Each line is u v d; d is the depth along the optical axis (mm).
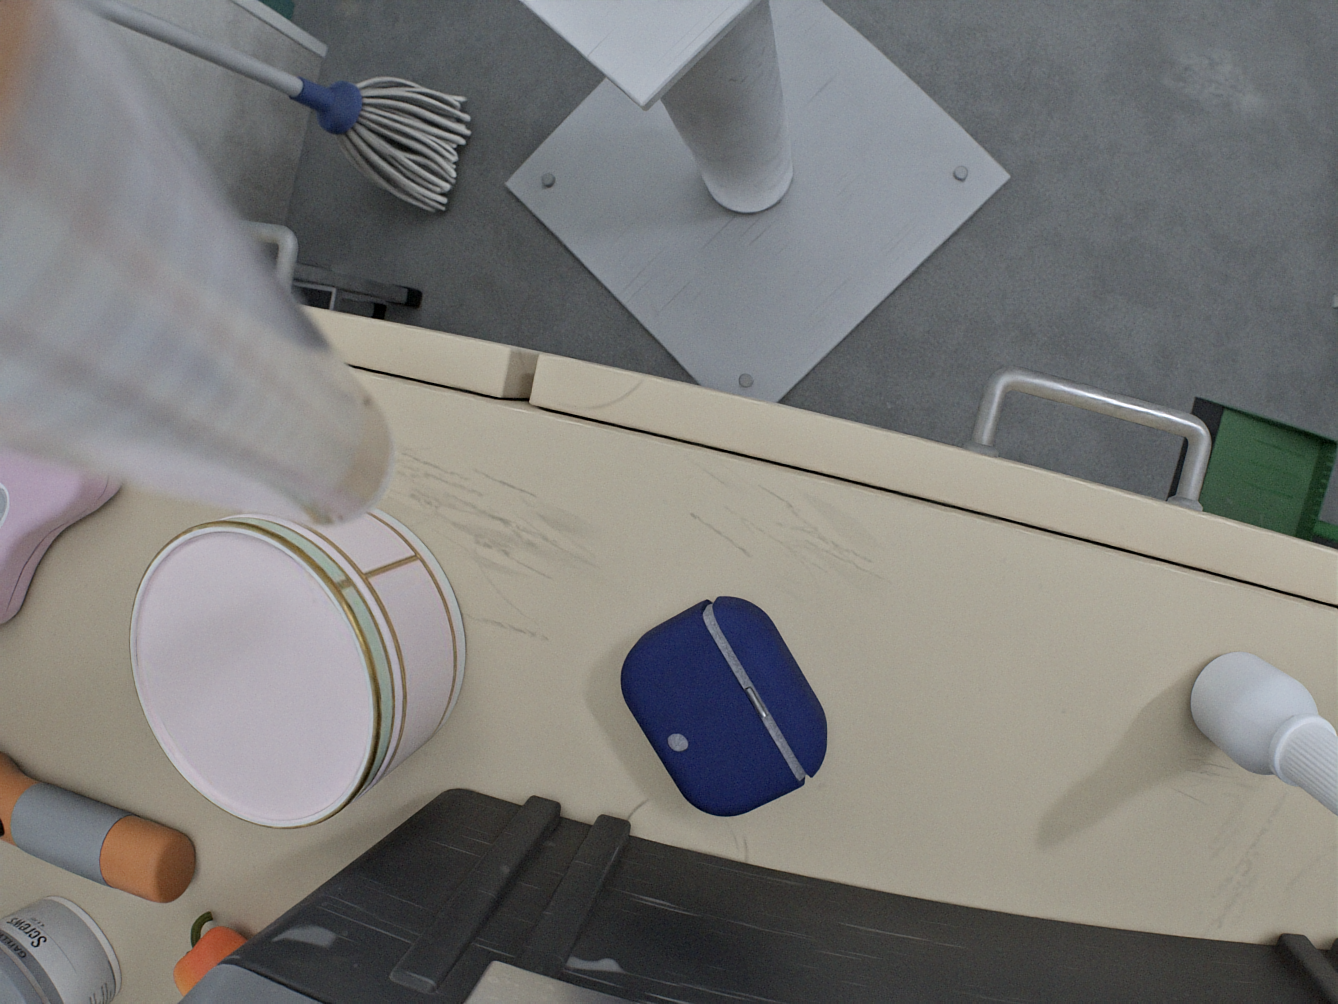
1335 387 936
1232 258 953
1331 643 217
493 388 282
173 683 240
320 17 1195
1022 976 209
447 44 1154
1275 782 225
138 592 235
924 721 249
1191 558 238
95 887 343
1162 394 997
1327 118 892
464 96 1158
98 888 343
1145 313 990
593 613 268
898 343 1068
